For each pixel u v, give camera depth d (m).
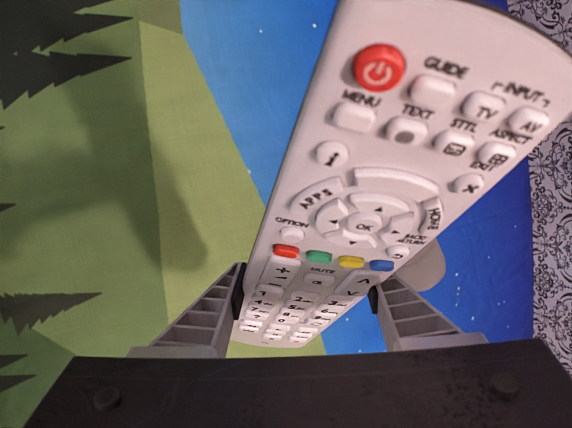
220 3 0.349
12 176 0.300
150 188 0.344
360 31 0.059
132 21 0.323
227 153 0.367
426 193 0.091
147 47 0.330
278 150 0.385
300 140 0.083
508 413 0.072
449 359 0.089
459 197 0.096
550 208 0.506
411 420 0.074
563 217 0.489
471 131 0.075
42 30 0.296
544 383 0.077
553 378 0.078
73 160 0.318
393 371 0.088
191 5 0.340
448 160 0.084
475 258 0.500
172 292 0.360
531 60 0.059
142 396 0.085
